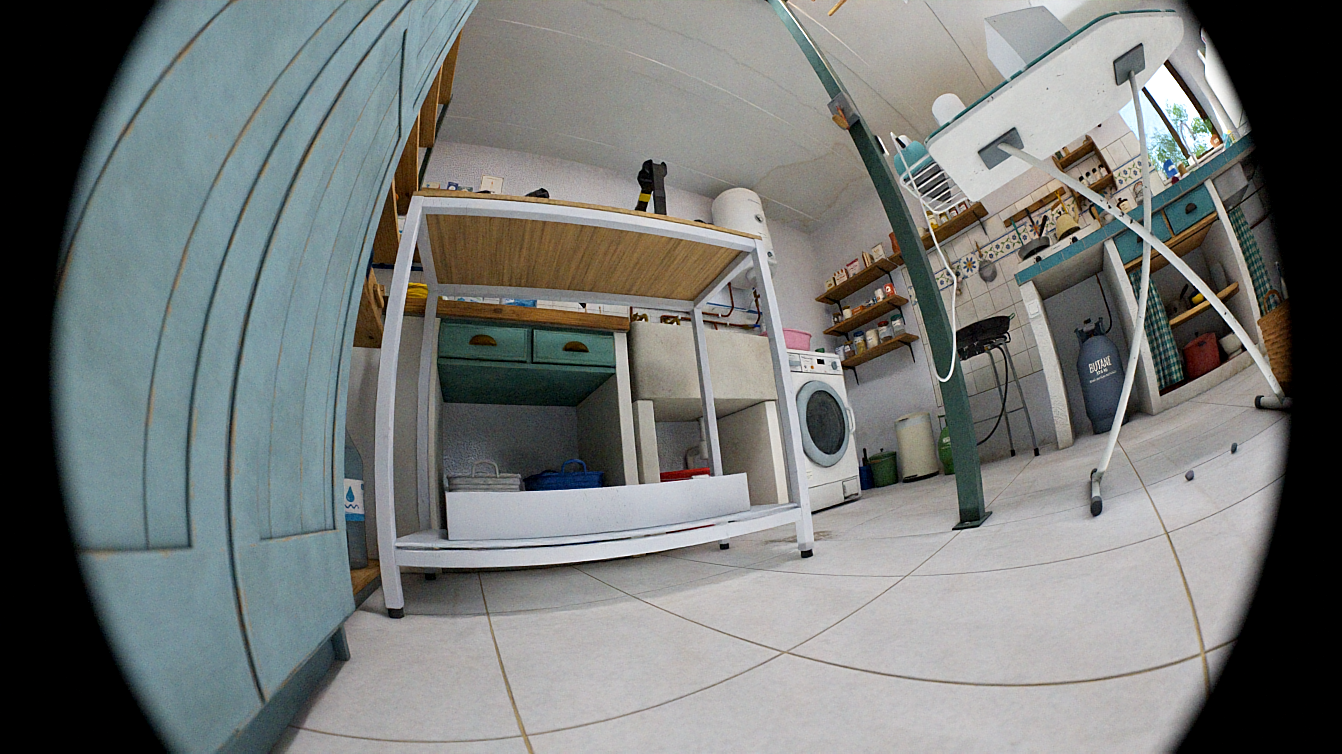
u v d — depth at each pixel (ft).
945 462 6.830
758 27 5.352
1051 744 0.261
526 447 6.122
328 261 1.092
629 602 2.510
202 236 0.317
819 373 7.319
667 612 2.205
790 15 4.325
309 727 0.469
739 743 0.777
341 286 1.289
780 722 0.847
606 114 7.126
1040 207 5.479
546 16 4.735
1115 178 3.583
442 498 4.695
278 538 0.639
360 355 3.549
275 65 0.369
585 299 4.599
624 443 4.898
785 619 1.764
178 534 0.225
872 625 1.387
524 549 2.311
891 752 0.550
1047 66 1.320
